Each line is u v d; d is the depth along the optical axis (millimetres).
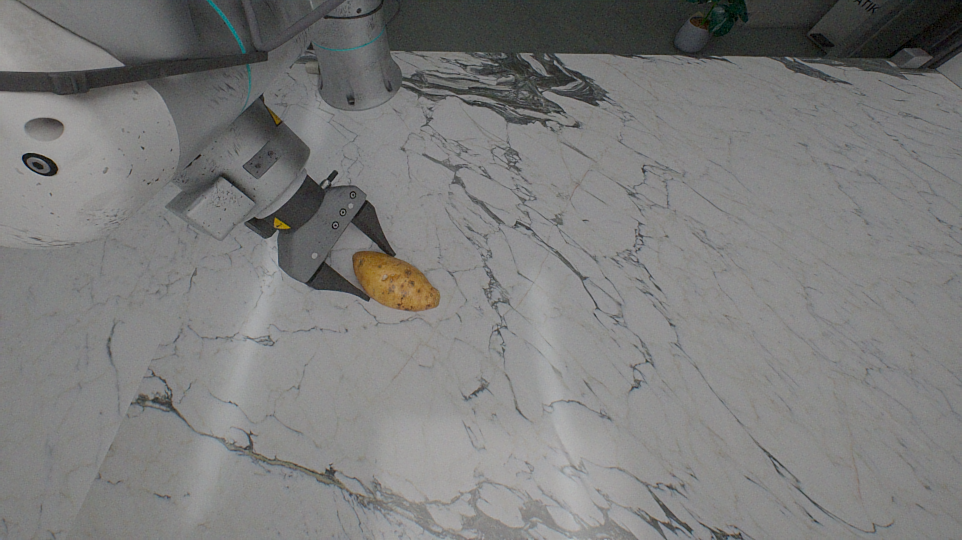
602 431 322
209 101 152
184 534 288
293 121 583
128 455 321
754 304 386
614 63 654
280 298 404
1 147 97
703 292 395
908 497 290
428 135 555
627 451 312
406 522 289
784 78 615
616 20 2071
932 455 305
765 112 565
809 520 283
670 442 315
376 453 316
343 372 357
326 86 591
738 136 536
